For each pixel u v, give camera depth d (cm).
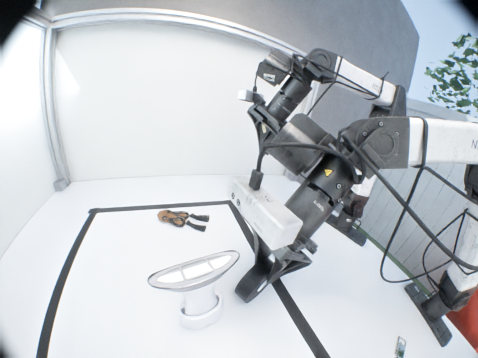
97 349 11.4
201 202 48.9
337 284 30.2
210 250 33.6
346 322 22.4
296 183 78.4
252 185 14.8
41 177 27.7
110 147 44.8
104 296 18.4
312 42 67.0
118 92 36.5
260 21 53.2
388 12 57.0
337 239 44.6
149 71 37.3
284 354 17.5
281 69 24.6
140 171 54.9
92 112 35.5
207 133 58.2
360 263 36.6
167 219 37.7
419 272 114.8
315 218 17.7
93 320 14.5
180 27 32.2
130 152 49.4
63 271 18.1
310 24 59.3
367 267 35.5
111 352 12.0
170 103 46.5
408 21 63.4
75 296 15.9
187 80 44.2
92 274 20.6
